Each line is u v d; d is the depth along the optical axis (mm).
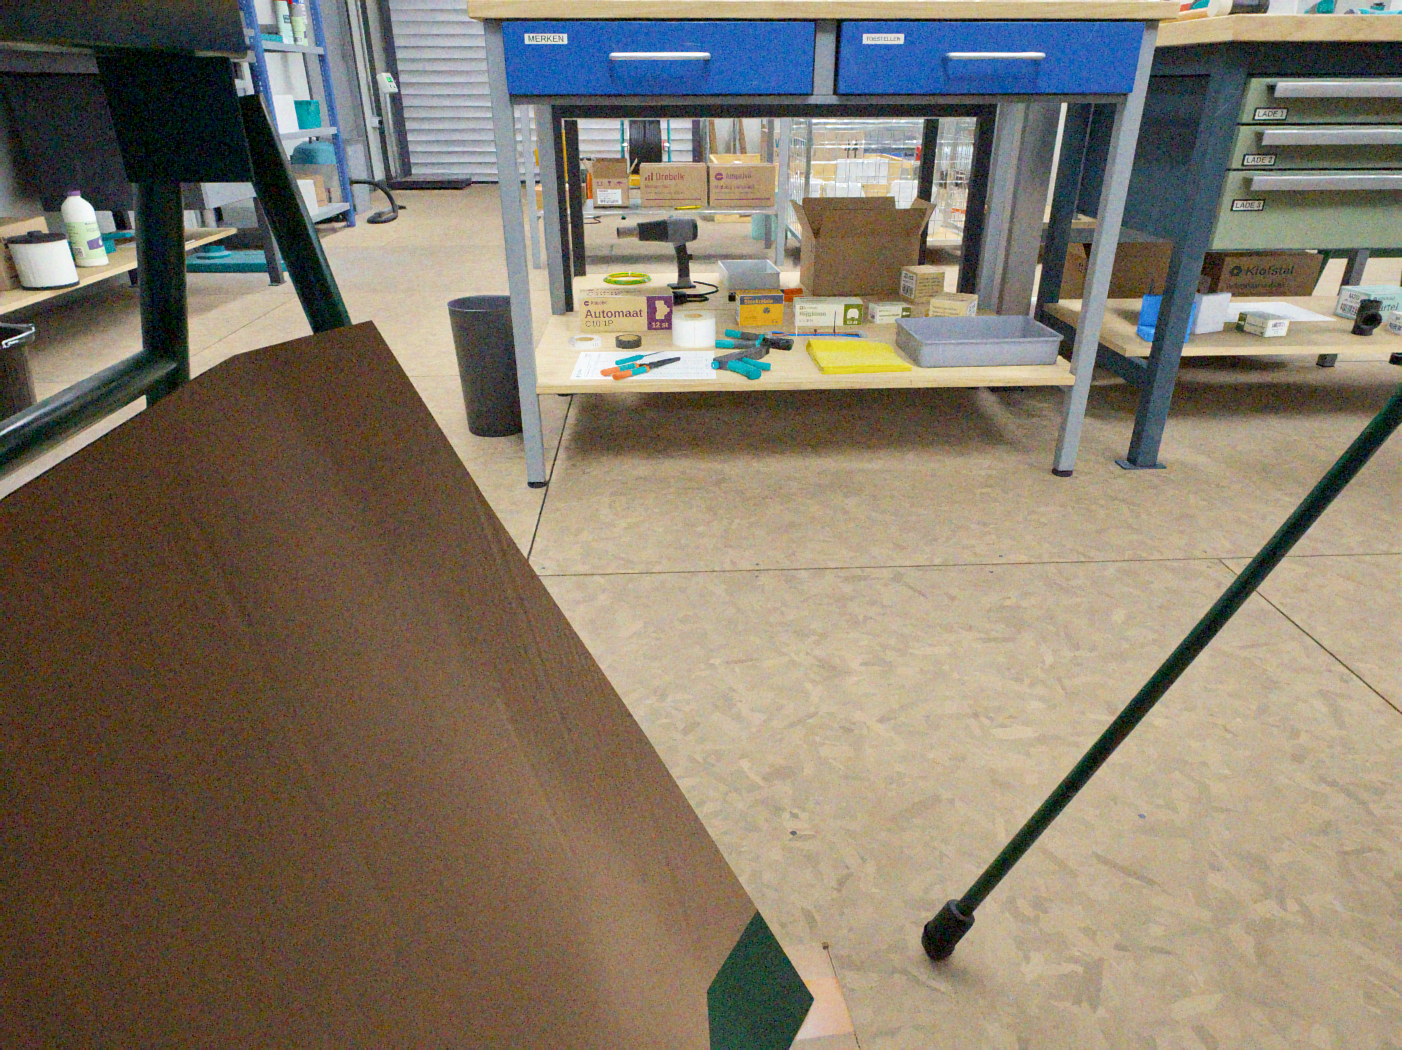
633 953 546
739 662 1312
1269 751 1135
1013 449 2081
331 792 353
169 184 508
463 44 7341
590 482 1912
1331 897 930
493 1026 386
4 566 262
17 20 338
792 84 1560
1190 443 2113
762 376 1844
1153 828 1017
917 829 1017
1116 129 1649
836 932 893
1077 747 1142
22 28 340
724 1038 623
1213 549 1630
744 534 1688
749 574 1549
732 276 2710
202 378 389
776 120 7753
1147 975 849
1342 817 1032
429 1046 343
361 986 324
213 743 307
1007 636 1373
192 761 296
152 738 285
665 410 2336
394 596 462
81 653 274
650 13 1499
